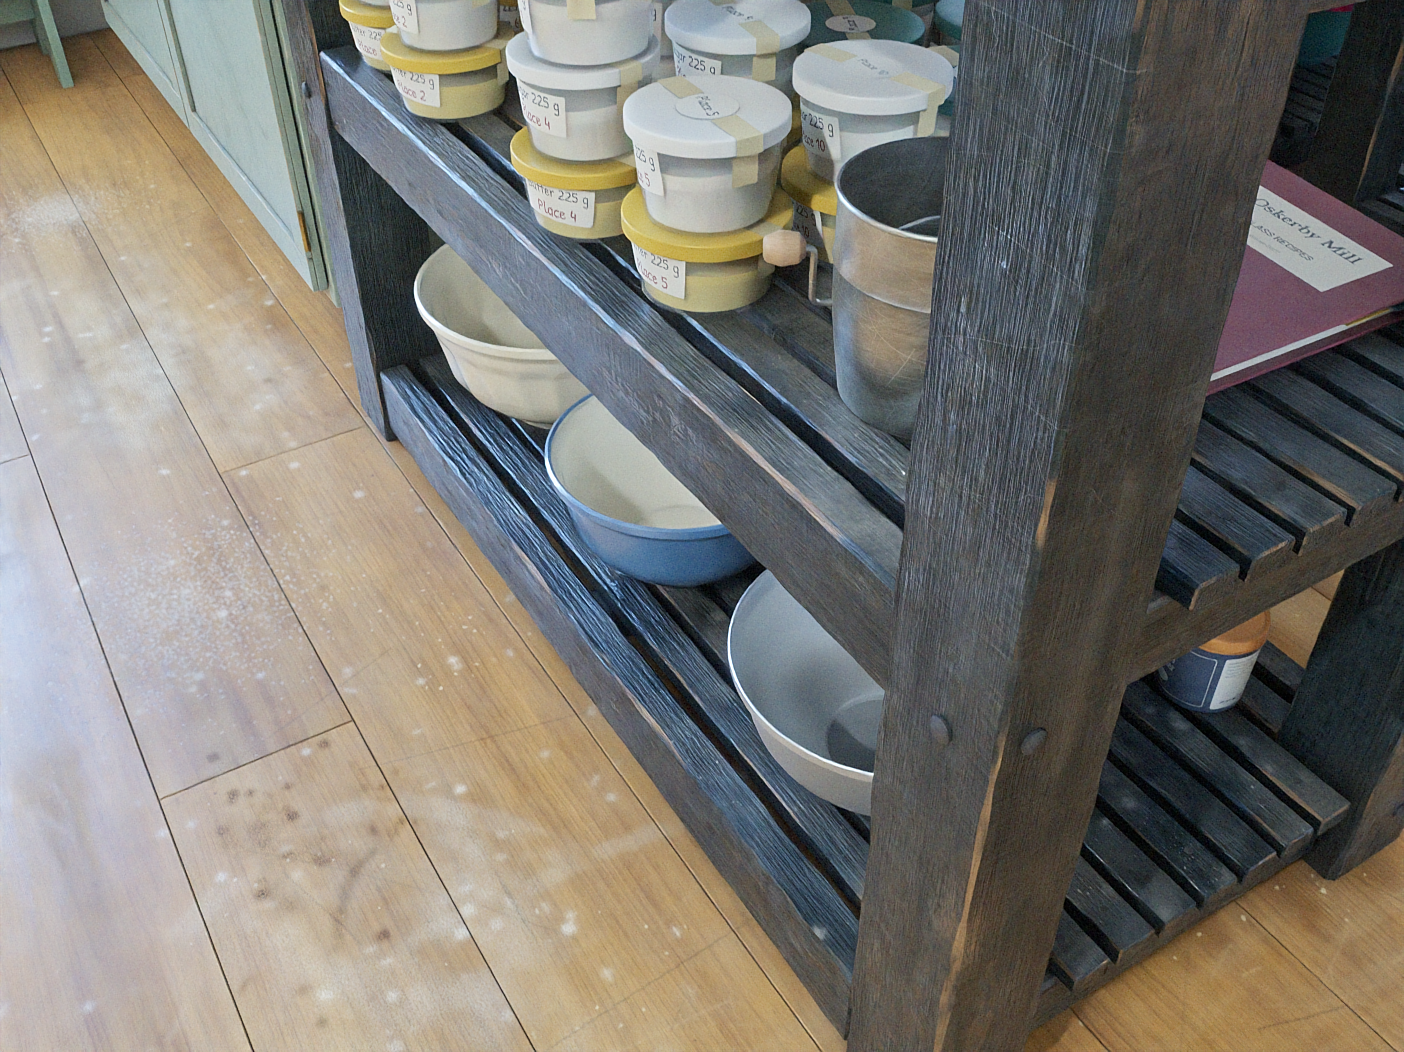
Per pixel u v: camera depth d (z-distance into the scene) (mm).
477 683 1280
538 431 1423
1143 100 448
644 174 853
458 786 1184
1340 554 797
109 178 2144
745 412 811
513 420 1442
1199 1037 992
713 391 829
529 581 1276
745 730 1099
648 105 852
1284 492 747
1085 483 559
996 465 574
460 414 1454
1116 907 965
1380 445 780
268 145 1594
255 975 1041
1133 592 634
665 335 880
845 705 1108
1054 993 955
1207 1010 1009
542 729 1234
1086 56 452
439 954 1054
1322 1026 997
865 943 866
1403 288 871
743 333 880
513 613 1354
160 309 1824
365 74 1236
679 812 1120
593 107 924
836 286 771
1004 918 767
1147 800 1039
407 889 1101
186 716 1250
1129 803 1037
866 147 887
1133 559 617
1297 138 2050
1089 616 623
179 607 1365
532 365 1294
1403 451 775
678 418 853
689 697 1140
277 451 1570
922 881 766
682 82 878
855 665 1125
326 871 1116
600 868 1116
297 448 1575
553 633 1266
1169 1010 1010
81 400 1656
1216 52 454
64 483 1527
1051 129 477
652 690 1134
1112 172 462
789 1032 1000
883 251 717
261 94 1536
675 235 865
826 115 910
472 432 1437
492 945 1060
